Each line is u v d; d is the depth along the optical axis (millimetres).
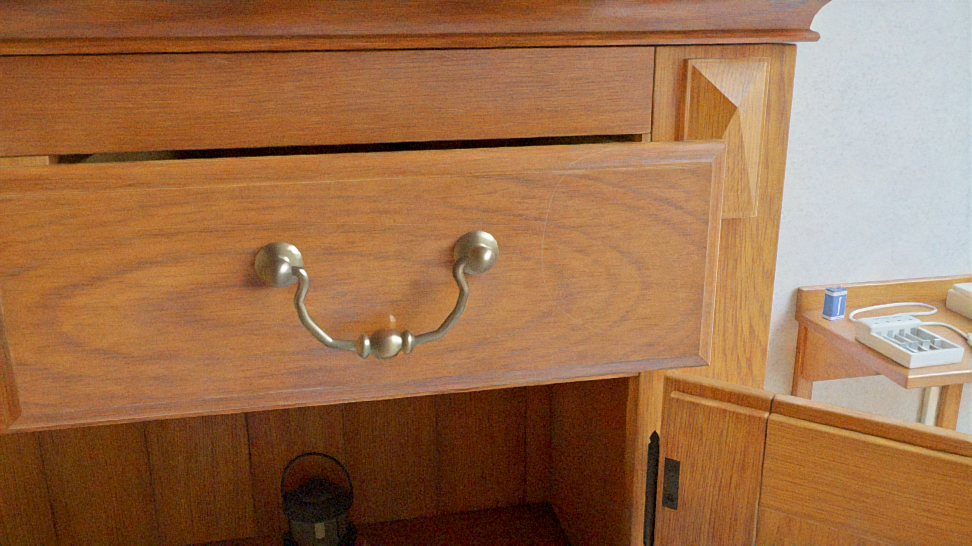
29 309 379
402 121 492
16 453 987
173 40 449
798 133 1149
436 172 402
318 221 393
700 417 542
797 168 1164
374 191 394
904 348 1040
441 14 472
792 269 1209
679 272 438
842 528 511
